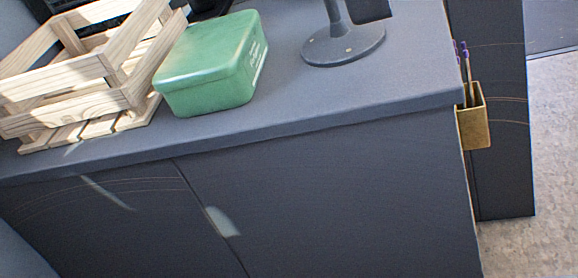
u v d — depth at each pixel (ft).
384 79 1.493
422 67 1.472
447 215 1.705
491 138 2.905
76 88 2.029
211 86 1.621
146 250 2.127
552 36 4.748
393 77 1.485
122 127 1.827
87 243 2.159
